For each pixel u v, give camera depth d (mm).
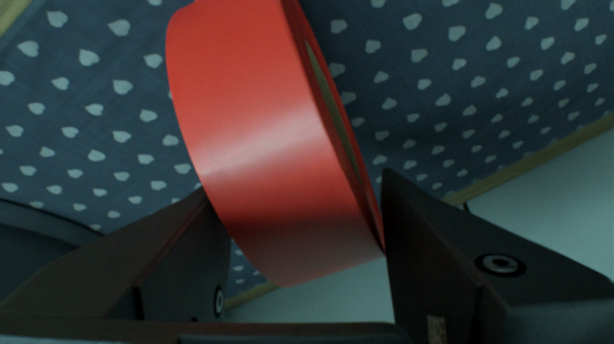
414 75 201
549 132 258
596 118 256
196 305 94
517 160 277
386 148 241
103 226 251
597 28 195
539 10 181
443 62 197
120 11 149
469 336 68
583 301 58
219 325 56
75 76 166
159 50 165
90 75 167
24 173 203
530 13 182
